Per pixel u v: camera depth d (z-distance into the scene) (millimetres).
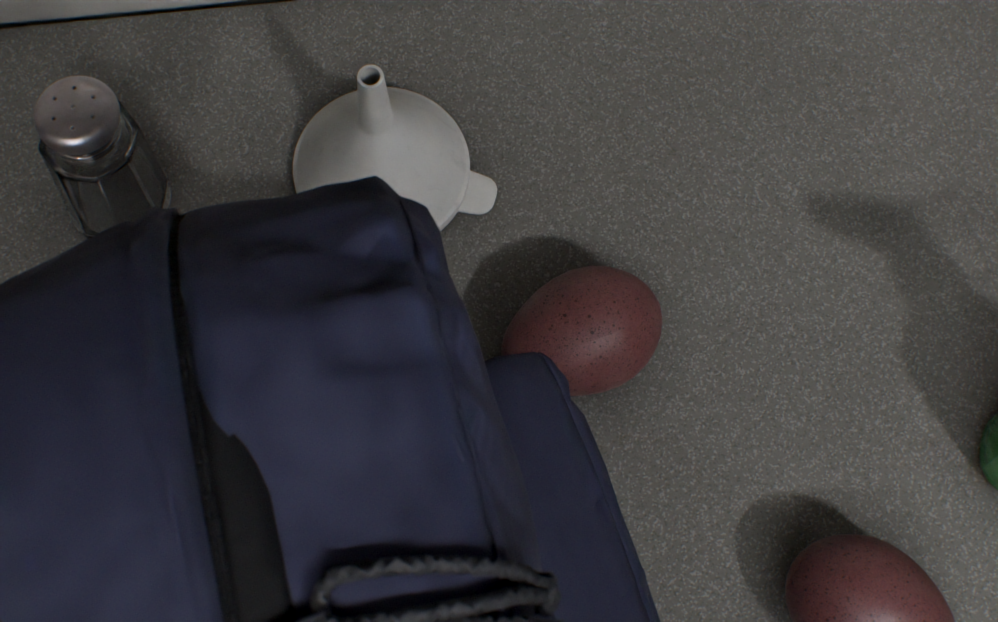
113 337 361
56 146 697
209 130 805
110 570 327
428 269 394
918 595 669
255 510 343
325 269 381
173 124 806
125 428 343
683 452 748
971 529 736
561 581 496
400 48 822
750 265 781
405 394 360
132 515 332
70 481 336
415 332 371
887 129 808
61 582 326
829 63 821
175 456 339
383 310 369
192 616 323
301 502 347
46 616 324
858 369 763
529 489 508
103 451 340
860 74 819
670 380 760
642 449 748
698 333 769
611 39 825
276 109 809
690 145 804
